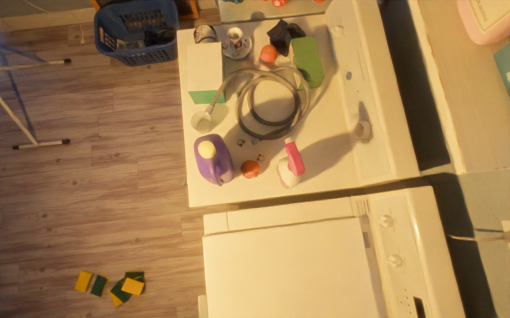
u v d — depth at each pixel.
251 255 0.876
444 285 0.716
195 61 0.922
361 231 0.888
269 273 0.865
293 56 0.965
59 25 2.136
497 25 0.444
